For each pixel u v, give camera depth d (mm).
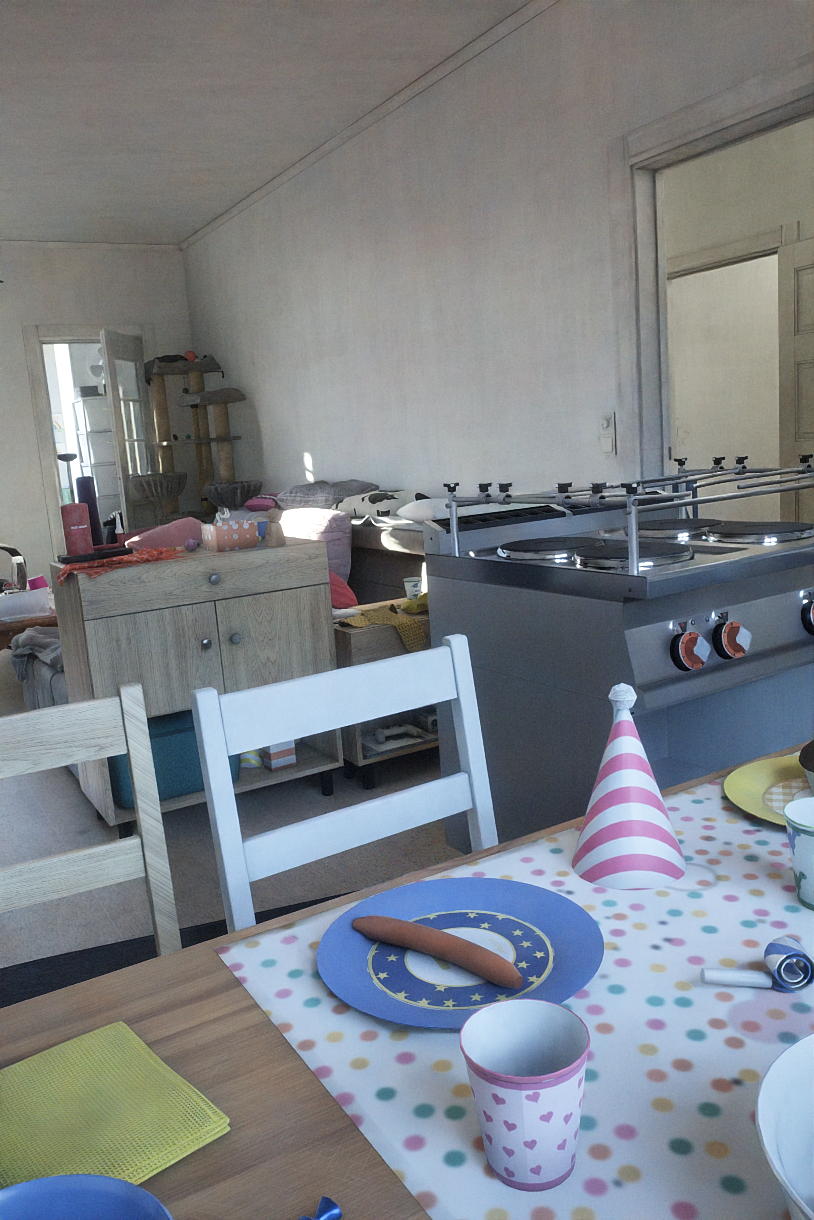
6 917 2548
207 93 4422
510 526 2345
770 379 7079
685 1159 549
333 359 5677
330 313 5622
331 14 3701
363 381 5405
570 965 739
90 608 2741
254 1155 579
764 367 7033
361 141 5030
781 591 2016
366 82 4438
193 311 7612
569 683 1930
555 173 3803
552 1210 521
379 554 4425
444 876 927
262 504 5725
